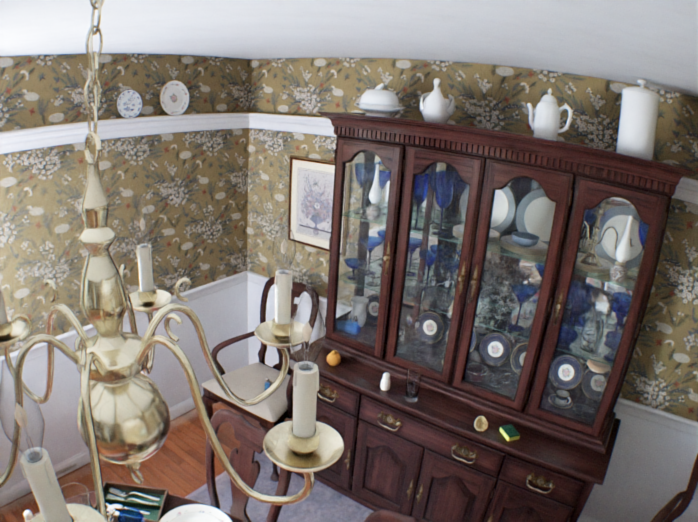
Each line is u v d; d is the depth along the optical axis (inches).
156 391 22.53
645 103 59.62
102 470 103.11
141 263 29.52
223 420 67.38
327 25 56.13
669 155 69.80
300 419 18.08
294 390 17.87
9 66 69.89
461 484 83.37
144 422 21.04
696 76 46.07
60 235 88.82
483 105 87.78
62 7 36.60
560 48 51.35
